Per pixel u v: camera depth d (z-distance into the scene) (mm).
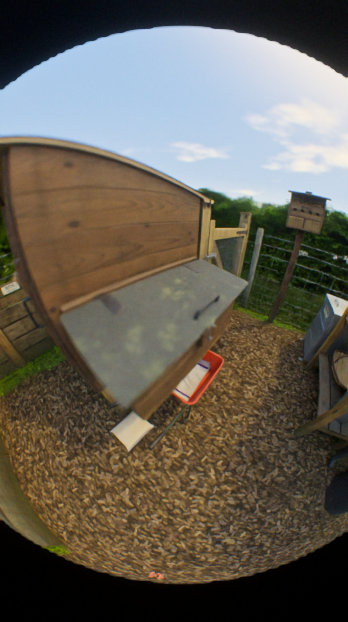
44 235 281
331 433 527
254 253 1735
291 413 877
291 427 783
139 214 484
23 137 110
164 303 487
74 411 866
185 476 590
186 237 745
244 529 248
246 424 861
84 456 613
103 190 350
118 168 346
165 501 450
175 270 683
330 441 595
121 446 721
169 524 320
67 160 232
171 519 350
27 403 799
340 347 974
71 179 267
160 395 466
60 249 329
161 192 511
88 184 308
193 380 977
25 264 276
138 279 563
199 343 561
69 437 694
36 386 956
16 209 199
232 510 379
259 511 338
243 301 2125
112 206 395
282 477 498
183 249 765
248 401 1015
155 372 304
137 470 603
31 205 224
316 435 676
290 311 2099
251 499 421
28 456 462
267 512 318
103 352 313
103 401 982
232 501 431
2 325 856
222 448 735
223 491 495
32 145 144
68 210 303
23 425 636
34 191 213
